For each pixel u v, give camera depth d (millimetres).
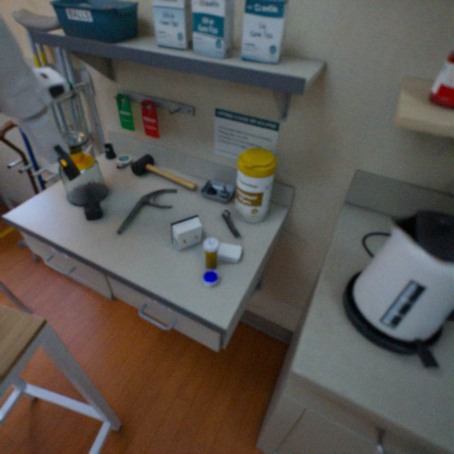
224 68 613
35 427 1203
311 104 756
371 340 544
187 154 1055
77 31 776
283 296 1287
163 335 1498
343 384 495
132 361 1402
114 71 993
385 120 699
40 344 644
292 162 880
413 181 750
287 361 976
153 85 952
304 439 817
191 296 709
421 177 735
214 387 1325
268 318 1448
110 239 841
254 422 1229
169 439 1182
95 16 723
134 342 1469
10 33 463
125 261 784
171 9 677
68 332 1501
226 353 1437
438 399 480
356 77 675
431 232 443
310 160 849
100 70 954
